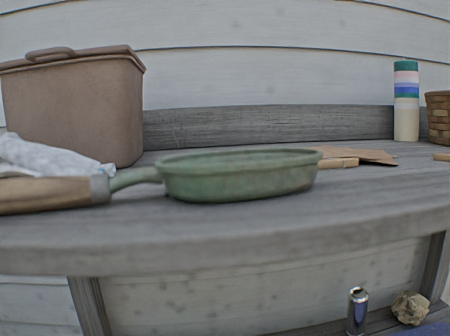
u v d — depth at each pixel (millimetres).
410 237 178
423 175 269
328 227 168
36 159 241
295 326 807
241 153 282
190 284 740
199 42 628
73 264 153
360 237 172
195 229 170
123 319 732
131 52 372
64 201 204
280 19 641
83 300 616
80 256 153
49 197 198
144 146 615
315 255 170
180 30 619
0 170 193
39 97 357
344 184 255
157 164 219
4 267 148
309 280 781
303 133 651
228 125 628
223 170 202
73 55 341
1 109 597
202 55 640
